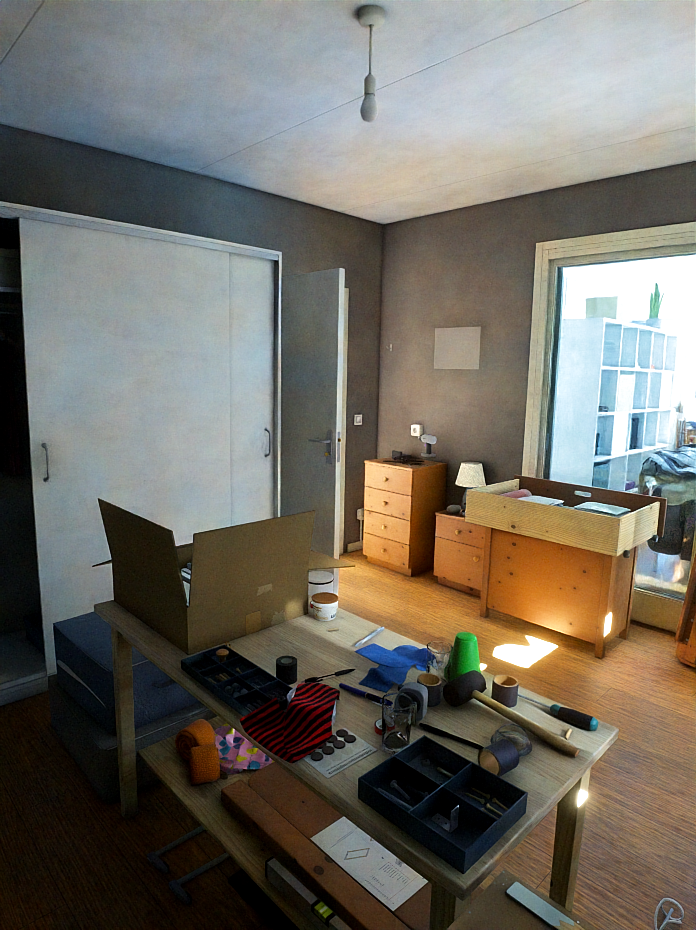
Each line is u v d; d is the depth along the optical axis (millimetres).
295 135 2837
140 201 3211
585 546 2904
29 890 1562
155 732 1988
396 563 4229
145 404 2741
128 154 3109
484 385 4045
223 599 1515
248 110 2560
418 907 1299
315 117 2625
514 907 756
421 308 4375
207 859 1703
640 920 1509
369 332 4606
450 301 4181
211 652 1446
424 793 966
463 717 1219
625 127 2613
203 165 3281
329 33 1943
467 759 1022
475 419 4124
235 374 3099
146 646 1502
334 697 1189
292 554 1645
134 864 1673
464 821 921
